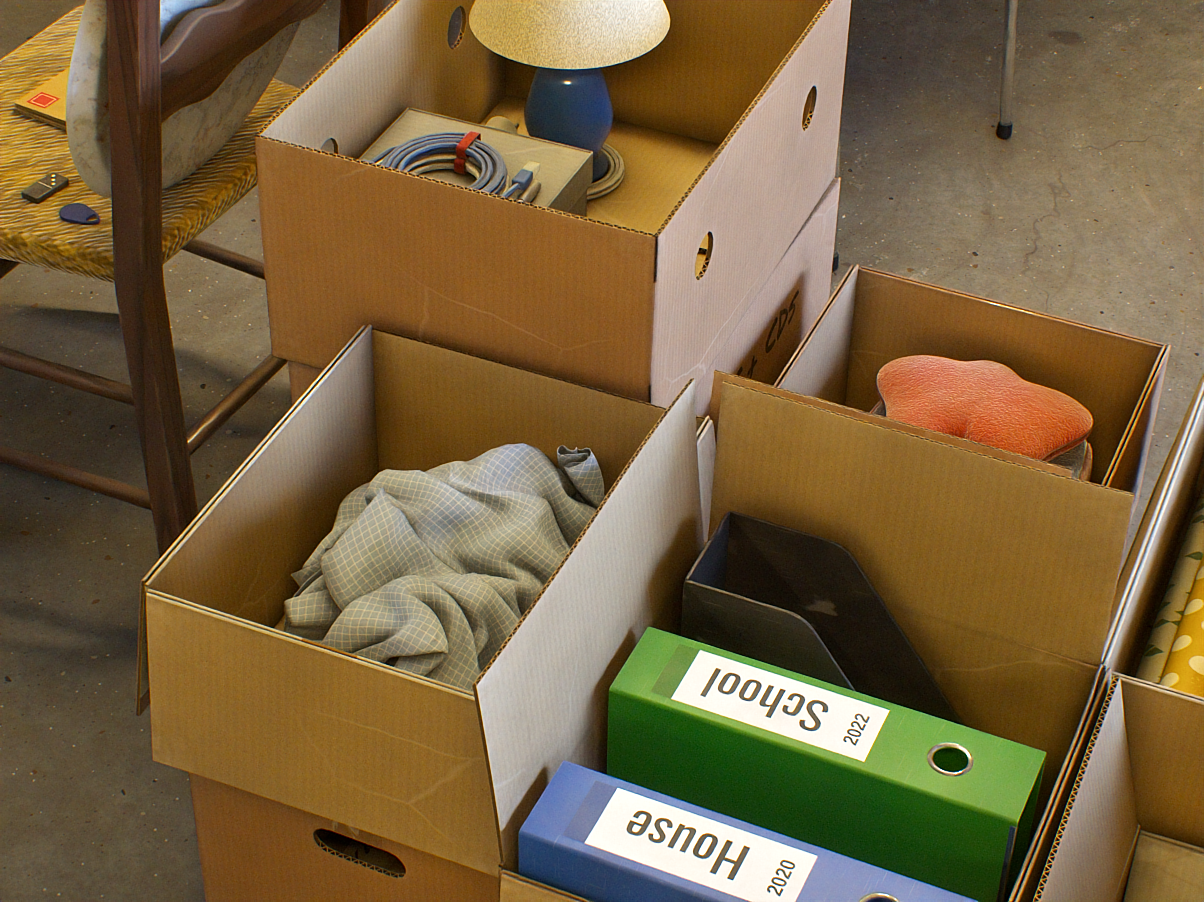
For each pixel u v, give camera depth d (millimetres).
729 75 2434
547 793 1681
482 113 2515
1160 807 1910
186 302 3074
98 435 2855
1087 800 1755
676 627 1934
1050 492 1773
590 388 2049
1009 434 2297
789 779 1740
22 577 2654
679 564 1898
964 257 3187
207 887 2118
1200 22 3712
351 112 2213
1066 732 1901
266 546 2021
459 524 1972
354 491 2076
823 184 2419
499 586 1916
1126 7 3747
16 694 2510
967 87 3542
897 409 2344
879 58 3605
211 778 1903
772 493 1887
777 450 1860
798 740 1726
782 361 2460
